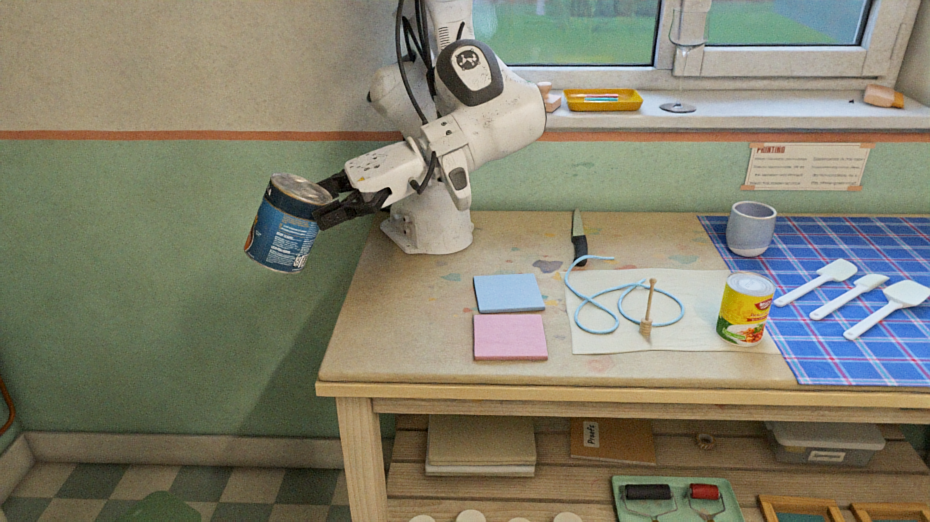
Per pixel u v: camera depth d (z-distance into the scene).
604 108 1.453
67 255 1.707
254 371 1.871
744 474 1.612
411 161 0.892
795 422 1.638
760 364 1.064
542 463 1.655
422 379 1.054
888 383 1.018
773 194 1.545
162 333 1.818
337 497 1.935
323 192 0.938
